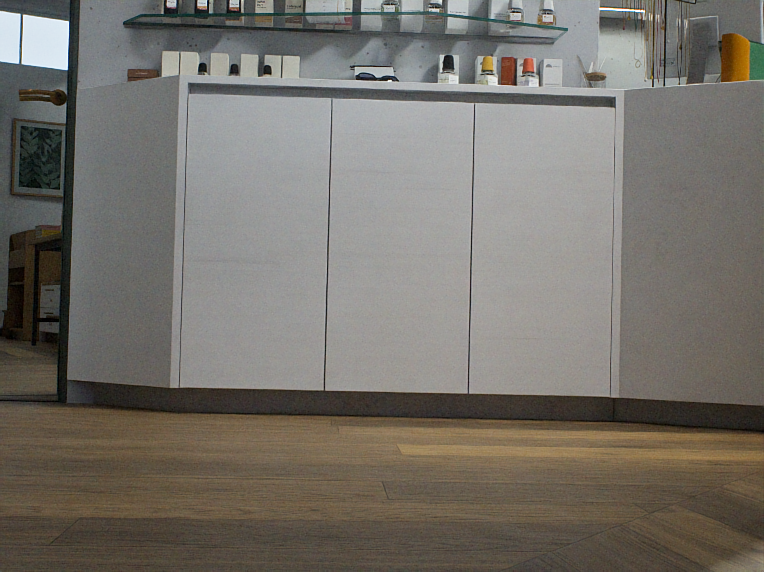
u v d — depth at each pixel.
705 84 3.027
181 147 3.071
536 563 1.300
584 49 3.410
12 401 3.297
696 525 1.567
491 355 3.090
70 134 3.326
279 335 3.067
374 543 1.390
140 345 3.122
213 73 3.289
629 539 1.455
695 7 3.377
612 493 1.836
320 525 1.499
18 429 2.561
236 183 3.074
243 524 1.492
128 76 3.262
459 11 3.322
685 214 3.038
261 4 3.302
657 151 3.079
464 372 3.085
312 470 2.017
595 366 3.101
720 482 1.993
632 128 3.113
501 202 3.104
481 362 3.088
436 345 3.084
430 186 3.097
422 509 1.641
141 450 2.239
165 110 3.103
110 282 3.203
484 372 3.087
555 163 3.113
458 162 3.102
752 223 2.958
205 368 3.055
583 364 3.100
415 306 3.085
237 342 3.061
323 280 3.076
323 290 3.075
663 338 3.052
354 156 3.090
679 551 1.387
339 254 3.080
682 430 2.922
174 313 3.056
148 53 3.336
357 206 3.086
